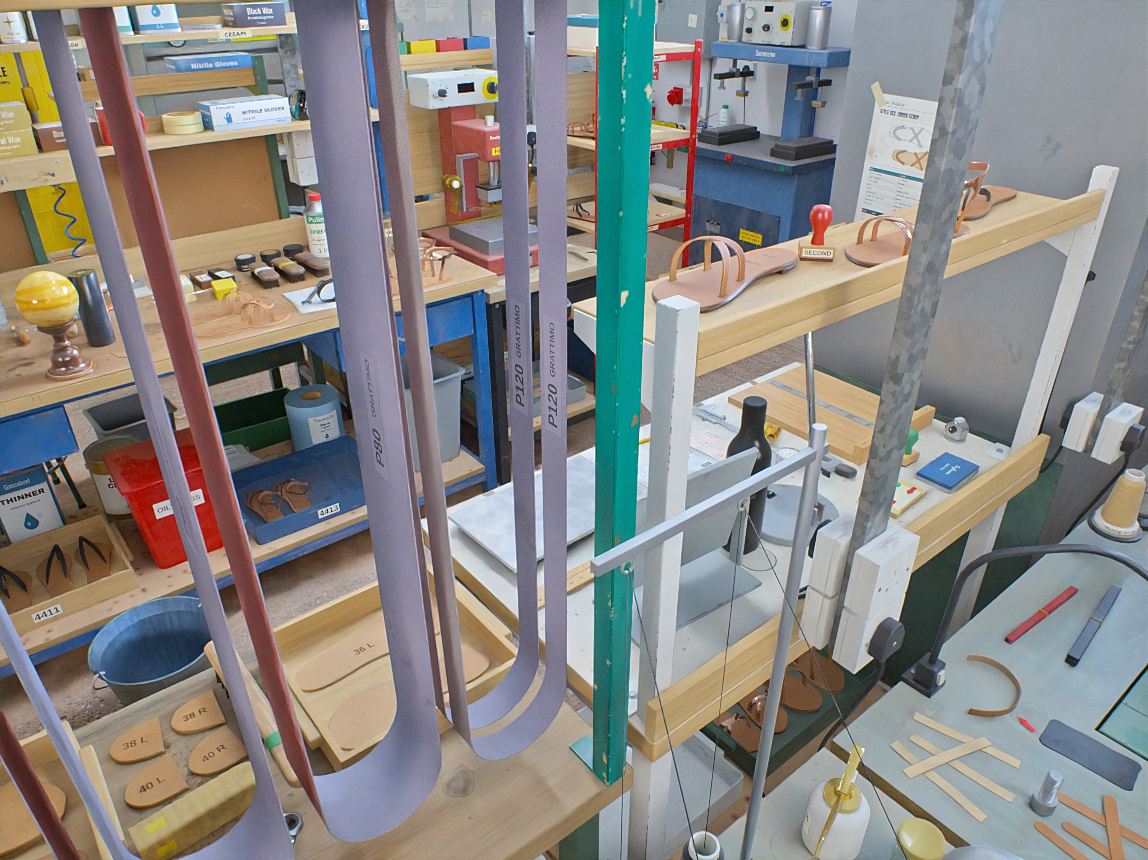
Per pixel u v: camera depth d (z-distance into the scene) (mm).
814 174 4320
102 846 846
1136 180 1351
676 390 783
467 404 3234
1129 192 1365
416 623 785
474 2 5304
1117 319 1466
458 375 2737
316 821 929
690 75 5295
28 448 1908
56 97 498
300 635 1161
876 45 1634
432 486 726
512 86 674
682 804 1700
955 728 1185
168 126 2308
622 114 588
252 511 2630
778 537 1336
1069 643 1332
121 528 2557
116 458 2330
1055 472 1625
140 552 2451
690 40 5052
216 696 1091
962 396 1735
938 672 1223
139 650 2203
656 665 965
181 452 2358
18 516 2411
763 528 1354
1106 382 1576
